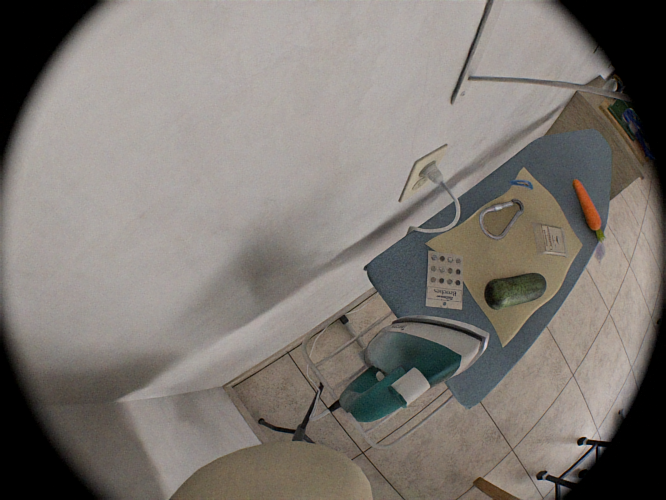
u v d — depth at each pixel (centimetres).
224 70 12.8
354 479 30.2
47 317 16.2
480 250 54.0
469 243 54.5
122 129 11.5
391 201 47.8
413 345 31.1
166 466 45.0
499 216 56.7
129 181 14.4
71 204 12.2
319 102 19.4
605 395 113.9
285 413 119.5
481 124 43.0
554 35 27.7
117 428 39.7
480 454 110.4
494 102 38.0
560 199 59.1
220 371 82.6
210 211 22.1
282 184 25.4
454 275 52.1
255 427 112.3
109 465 30.1
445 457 111.2
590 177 62.7
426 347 28.7
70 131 9.2
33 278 12.8
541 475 97.5
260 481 25.7
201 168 17.8
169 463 46.8
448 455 111.4
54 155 9.3
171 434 56.5
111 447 34.1
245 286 39.5
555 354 126.4
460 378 46.1
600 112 70.4
